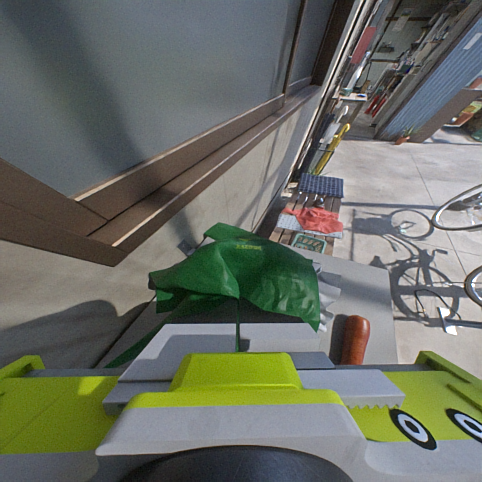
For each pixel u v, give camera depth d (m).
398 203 1.676
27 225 0.082
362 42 1.809
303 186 1.080
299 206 0.986
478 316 0.966
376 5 1.569
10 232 0.078
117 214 0.153
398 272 1.146
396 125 2.641
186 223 0.231
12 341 0.103
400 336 0.886
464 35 1.754
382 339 0.203
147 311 0.217
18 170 0.087
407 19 4.462
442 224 1.390
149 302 0.240
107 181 0.134
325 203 1.012
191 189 0.198
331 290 0.218
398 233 1.395
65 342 0.139
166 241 0.206
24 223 0.081
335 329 0.209
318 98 0.914
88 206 0.127
